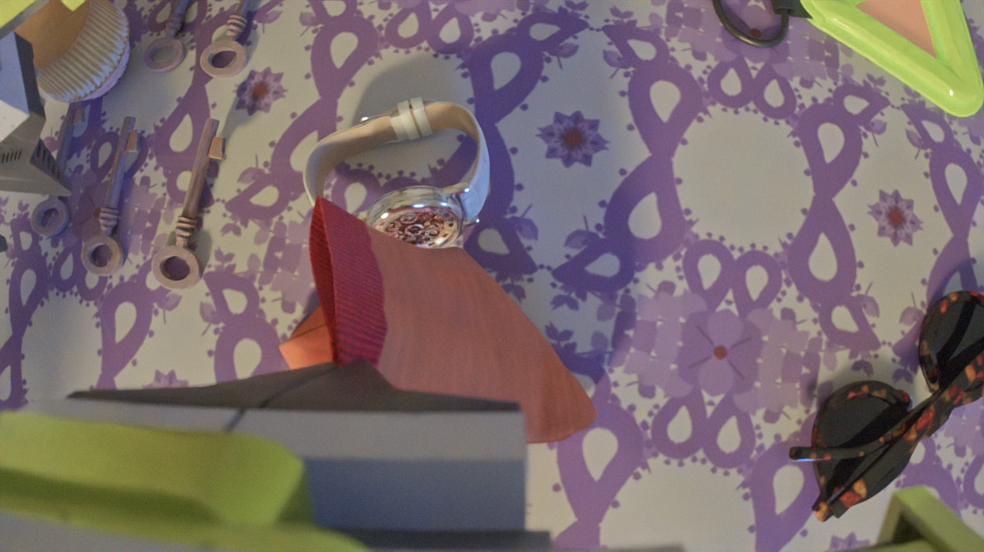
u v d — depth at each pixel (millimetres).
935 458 197
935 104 224
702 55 239
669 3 245
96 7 222
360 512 62
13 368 246
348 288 139
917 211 217
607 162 234
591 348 221
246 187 248
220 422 68
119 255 244
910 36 230
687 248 224
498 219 234
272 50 261
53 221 258
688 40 241
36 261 255
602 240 228
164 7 276
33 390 242
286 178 247
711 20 242
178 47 263
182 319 240
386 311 149
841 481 194
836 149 225
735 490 205
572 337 222
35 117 130
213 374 234
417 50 252
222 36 266
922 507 57
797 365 211
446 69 249
